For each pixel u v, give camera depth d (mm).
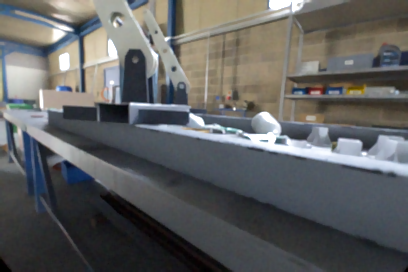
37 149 1516
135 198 554
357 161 293
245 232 281
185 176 493
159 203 480
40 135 1313
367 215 266
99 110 649
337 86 2382
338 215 288
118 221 1370
